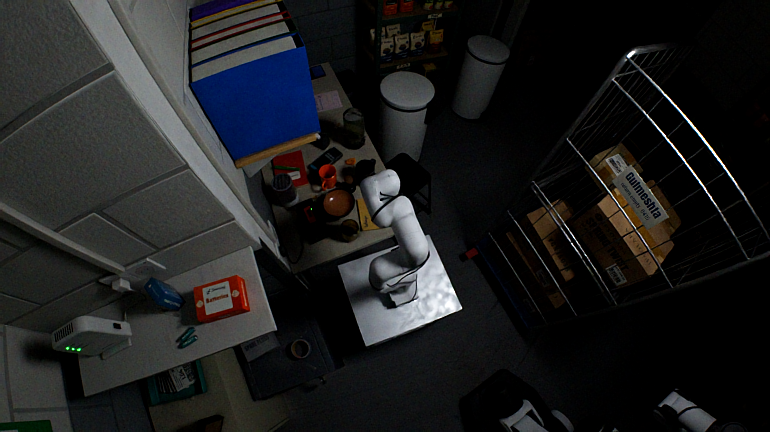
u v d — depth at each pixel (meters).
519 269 1.718
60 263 0.455
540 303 1.651
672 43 0.703
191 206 0.555
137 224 0.509
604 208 1.039
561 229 1.217
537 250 1.516
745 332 1.371
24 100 0.207
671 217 1.147
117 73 0.269
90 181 0.364
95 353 0.594
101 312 0.672
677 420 0.682
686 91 1.790
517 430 1.377
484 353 1.851
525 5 2.355
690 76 1.702
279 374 1.277
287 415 1.555
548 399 1.737
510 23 2.608
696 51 1.559
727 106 1.504
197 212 0.580
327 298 1.929
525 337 1.906
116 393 0.843
